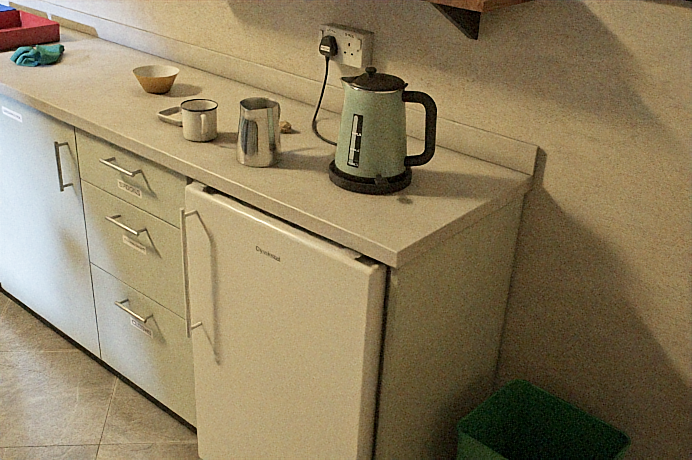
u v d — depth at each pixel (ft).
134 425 7.456
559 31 5.318
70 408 7.626
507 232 5.817
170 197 6.104
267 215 5.367
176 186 6.003
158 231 6.373
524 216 5.974
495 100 5.816
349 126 5.262
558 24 5.307
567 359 6.134
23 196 7.805
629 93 5.139
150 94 7.075
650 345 5.623
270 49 7.188
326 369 5.336
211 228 5.686
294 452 5.911
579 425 5.869
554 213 5.795
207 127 5.910
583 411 5.820
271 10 7.022
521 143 5.730
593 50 5.205
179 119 6.425
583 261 5.764
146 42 8.294
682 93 4.917
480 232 5.459
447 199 5.316
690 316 5.354
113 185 6.605
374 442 5.584
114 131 6.200
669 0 4.789
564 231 5.788
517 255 6.131
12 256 8.453
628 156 5.281
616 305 5.701
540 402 6.066
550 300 6.063
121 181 6.499
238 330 5.878
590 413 6.154
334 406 5.409
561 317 6.047
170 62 8.060
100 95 6.984
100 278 7.288
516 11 5.477
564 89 5.430
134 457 7.077
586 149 5.465
